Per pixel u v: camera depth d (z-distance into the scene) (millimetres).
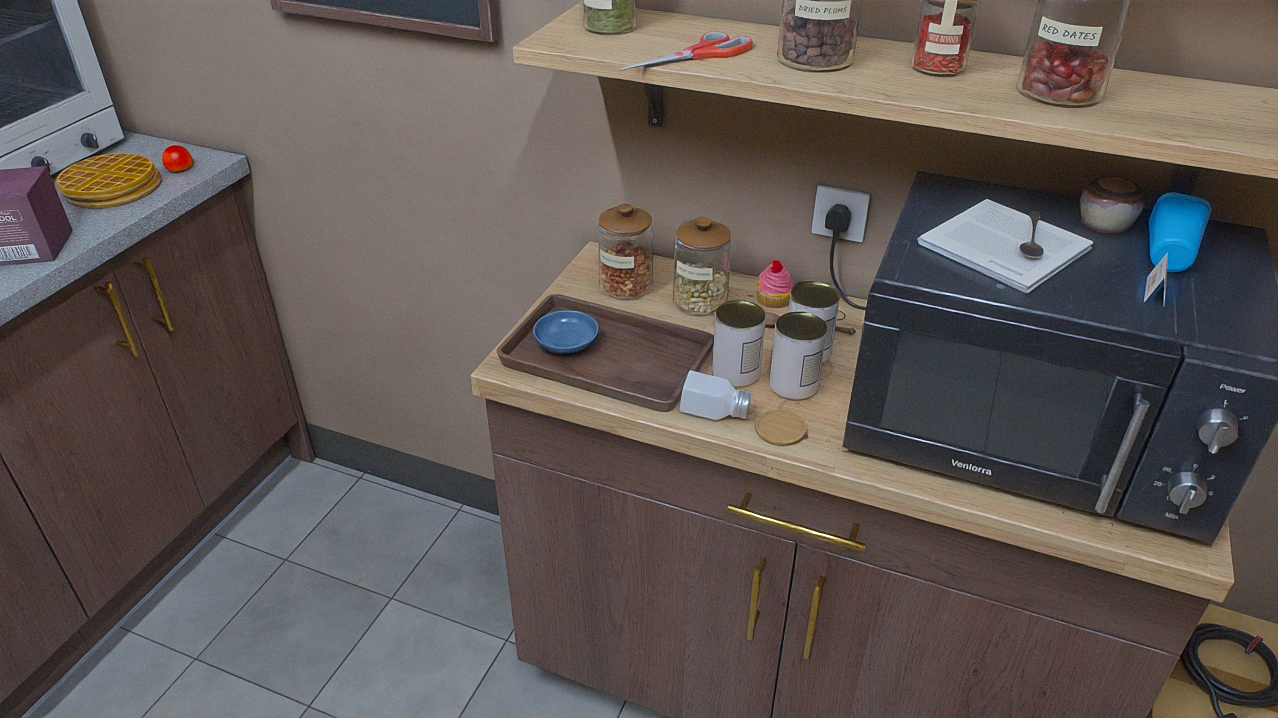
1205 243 1245
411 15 1646
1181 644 1263
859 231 1560
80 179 1854
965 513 1242
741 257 1689
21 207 1615
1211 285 1165
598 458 1505
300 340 2315
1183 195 1216
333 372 2335
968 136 1416
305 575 2252
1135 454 1141
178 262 1970
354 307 2169
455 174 1837
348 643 2099
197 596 2205
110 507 1952
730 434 1356
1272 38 1200
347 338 2241
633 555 1608
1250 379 1036
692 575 1577
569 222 1794
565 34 1399
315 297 2203
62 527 1853
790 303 1448
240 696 1996
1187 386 1068
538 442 1540
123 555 2015
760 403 1411
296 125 1926
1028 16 1294
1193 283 1170
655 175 1664
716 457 1361
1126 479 1165
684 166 1631
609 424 1408
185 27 1894
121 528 1992
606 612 1731
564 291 1653
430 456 2373
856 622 1486
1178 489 1120
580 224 1787
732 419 1382
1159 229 1188
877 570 1405
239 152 2033
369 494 2463
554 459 1548
